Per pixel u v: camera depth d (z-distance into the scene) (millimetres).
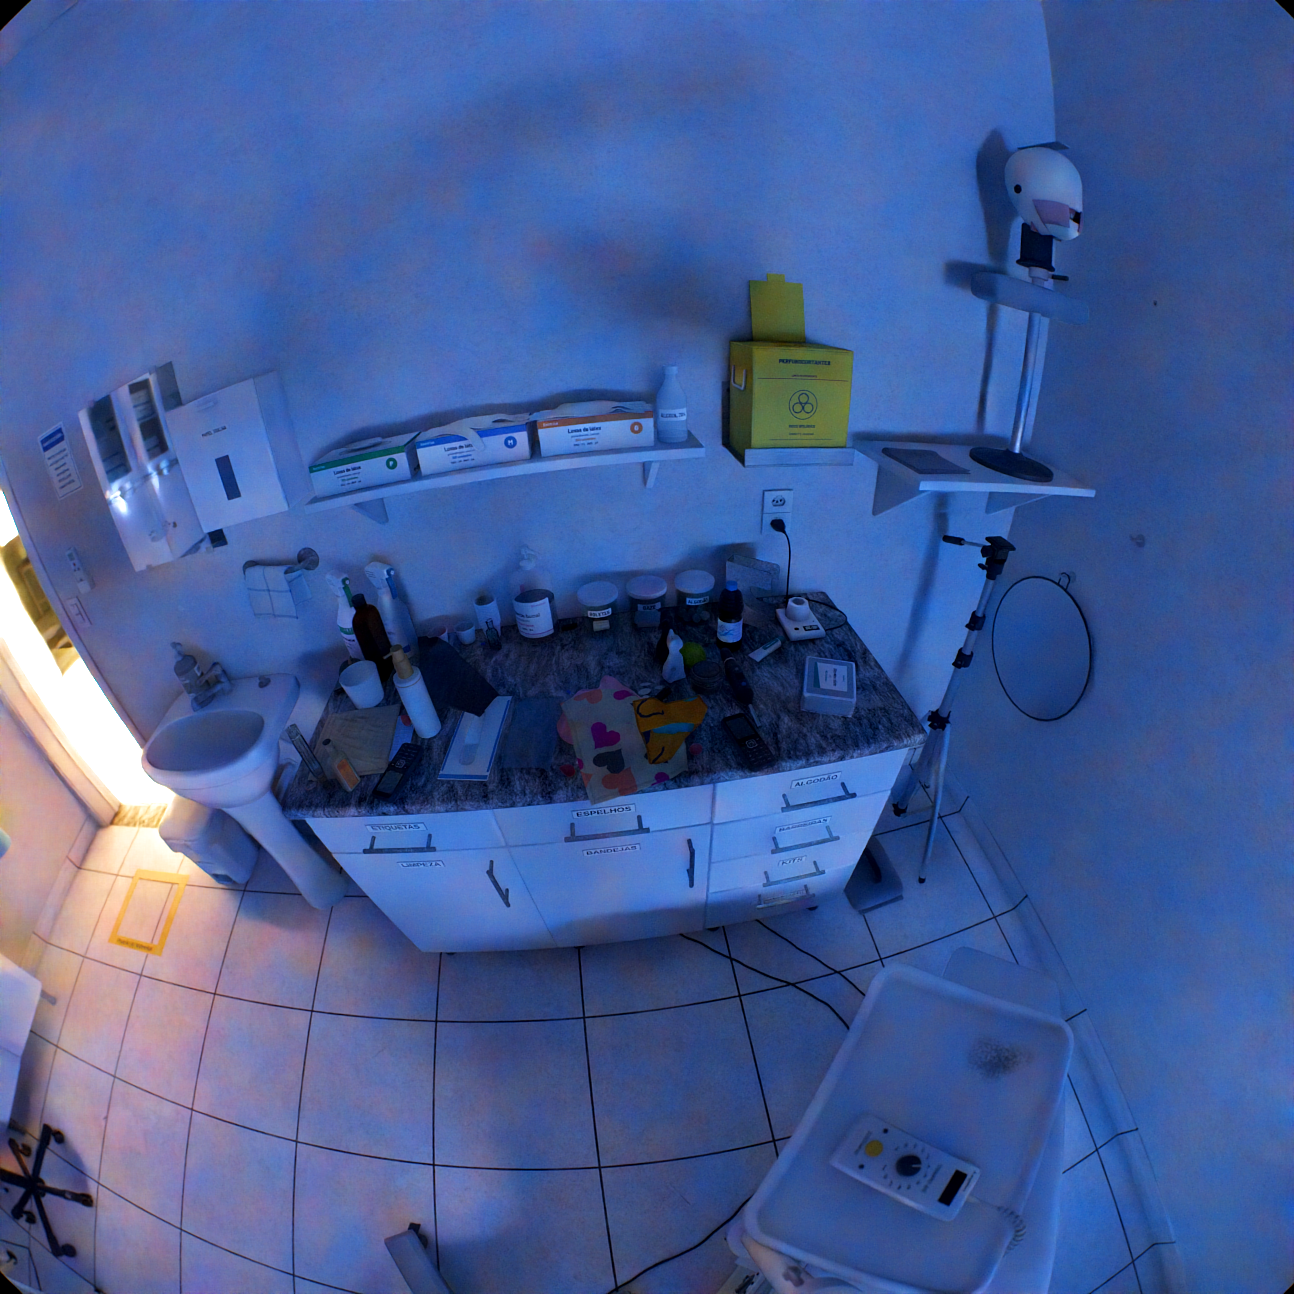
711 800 977
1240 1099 345
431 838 930
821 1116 408
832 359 868
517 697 1081
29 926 972
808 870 1225
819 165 744
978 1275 197
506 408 1006
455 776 907
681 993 1307
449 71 537
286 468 909
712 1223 755
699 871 1137
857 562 1353
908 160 726
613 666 1152
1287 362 363
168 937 1263
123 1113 653
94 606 1030
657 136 694
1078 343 891
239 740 1219
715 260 870
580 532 1204
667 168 740
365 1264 562
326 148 580
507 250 806
